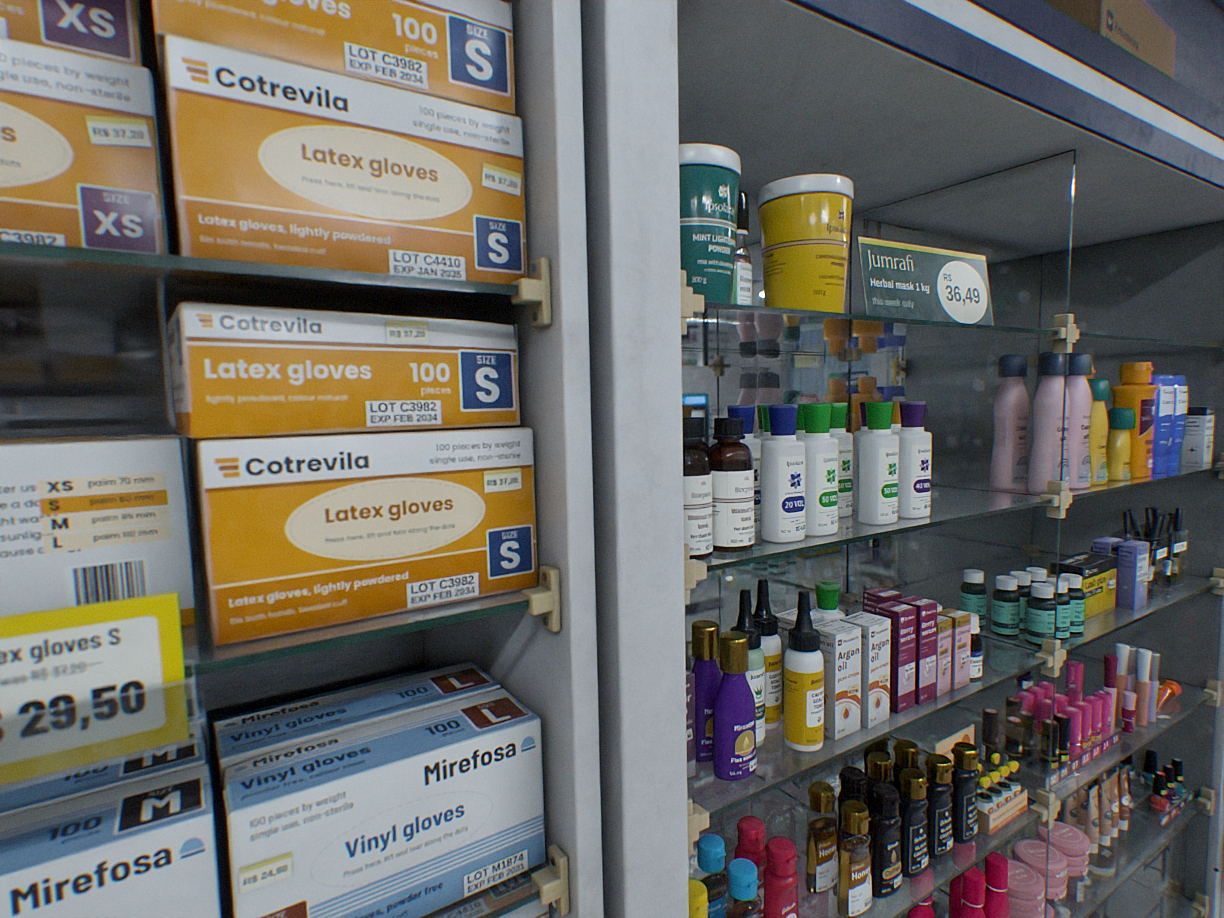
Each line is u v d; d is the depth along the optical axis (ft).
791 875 2.059
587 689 1.469
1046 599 2.878
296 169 1.202
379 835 1.355
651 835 1.544
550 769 1.569
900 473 2.313
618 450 1.426
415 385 1.365
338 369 1.275
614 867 1.548
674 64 1.438
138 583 1.254
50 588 1.185
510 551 1.482
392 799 1.366
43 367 1.759
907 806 2.424
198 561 1.976
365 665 2.258
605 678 1.524
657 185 1.435
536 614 1.435
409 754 1.394
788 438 1.948
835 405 2.331
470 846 1.468
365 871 1.345
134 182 1.199
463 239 1.377
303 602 1.255
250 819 1.225
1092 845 3.525
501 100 1.410
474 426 1.449
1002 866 2.798
